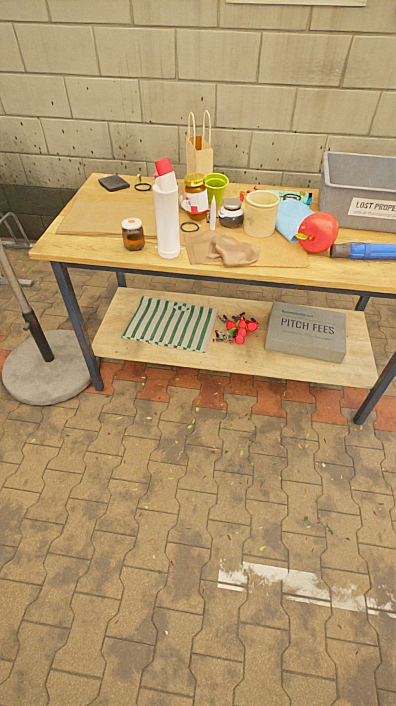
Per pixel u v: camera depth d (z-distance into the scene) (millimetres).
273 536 1358
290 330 1626
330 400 1762
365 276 1099
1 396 1763
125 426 1659
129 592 1237
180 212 1349
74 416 1692
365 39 1612
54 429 1647
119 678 1093
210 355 1624
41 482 1486
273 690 1079
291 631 1171
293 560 1305
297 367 1582
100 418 1687
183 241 1220
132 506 1426
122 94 1906
